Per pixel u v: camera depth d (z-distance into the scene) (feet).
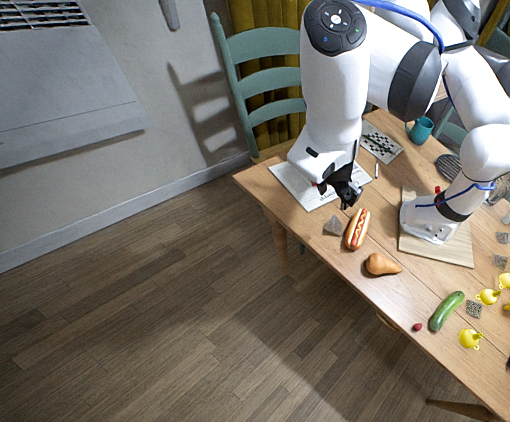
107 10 2.448
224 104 3.988
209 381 3.498
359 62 0.872
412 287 2.433
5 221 2.944
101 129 2.816
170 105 3.421
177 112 3.548
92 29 2.278
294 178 2.473
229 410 3.441
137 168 3.653
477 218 3.219
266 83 3.101
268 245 4.618
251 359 3.778
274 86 3.214
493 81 1.846
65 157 2.960
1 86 2.116
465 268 2.779
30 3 2.055
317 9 0.807
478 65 1.874
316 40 0.812
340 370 4.141
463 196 2.191
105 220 3.779
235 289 4.111
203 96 3.666
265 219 4.815
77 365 3.122
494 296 2.574
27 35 2.043
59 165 2.968
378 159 3.044
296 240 4.853
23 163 2.729
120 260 3.737
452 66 1.947
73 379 3.059
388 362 4.469
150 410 3.176
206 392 3.437
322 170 1.207
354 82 0.918
